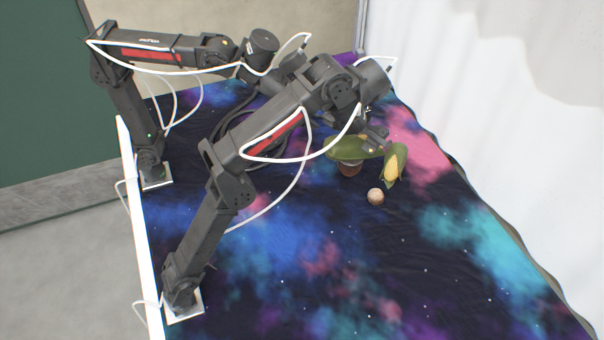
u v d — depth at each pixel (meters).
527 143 0.978
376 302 0.994
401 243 1.097
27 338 1.807
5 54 1.553
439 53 1.189
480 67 1.060
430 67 1.259
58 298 1.924
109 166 2.093
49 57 1.620
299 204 1.176
